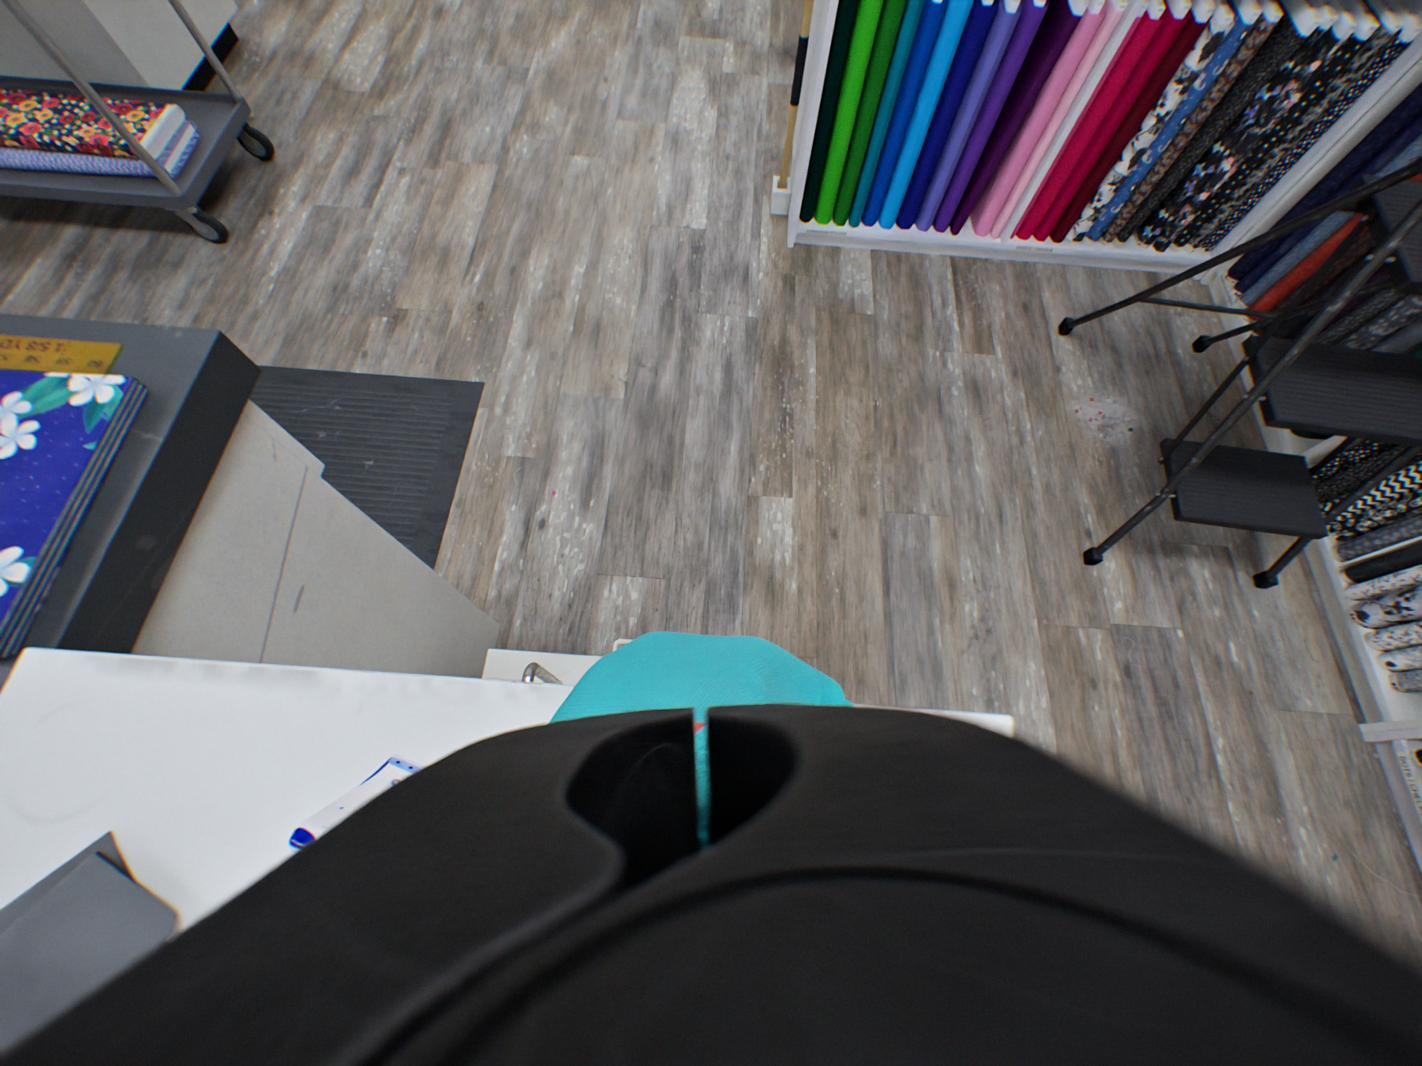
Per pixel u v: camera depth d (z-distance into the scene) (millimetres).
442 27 2231
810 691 335
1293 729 1313
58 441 424
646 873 74
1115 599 1419
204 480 487
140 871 311
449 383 1584
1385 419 1060
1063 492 1532
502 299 1713
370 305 1684
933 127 1524
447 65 2140
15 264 1690
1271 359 1107
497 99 2074
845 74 1428
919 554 1445
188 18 1572
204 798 326
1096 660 1357
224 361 498
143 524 437
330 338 1632
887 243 1835
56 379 445
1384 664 1294
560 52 2199
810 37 1711
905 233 1787
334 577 682
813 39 1530
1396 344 1314
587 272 1768
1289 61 1344
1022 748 53
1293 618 1419
